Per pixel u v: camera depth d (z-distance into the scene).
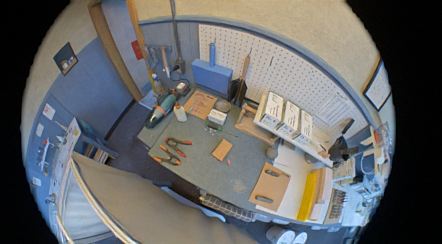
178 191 1.422
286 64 0.390
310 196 0.440
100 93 1.250
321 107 0.417
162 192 0.645
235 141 0.681
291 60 0.359
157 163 1.583
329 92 0.328
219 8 0.328
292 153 0.639
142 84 1.902
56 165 0.562
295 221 0.436
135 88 1.838
